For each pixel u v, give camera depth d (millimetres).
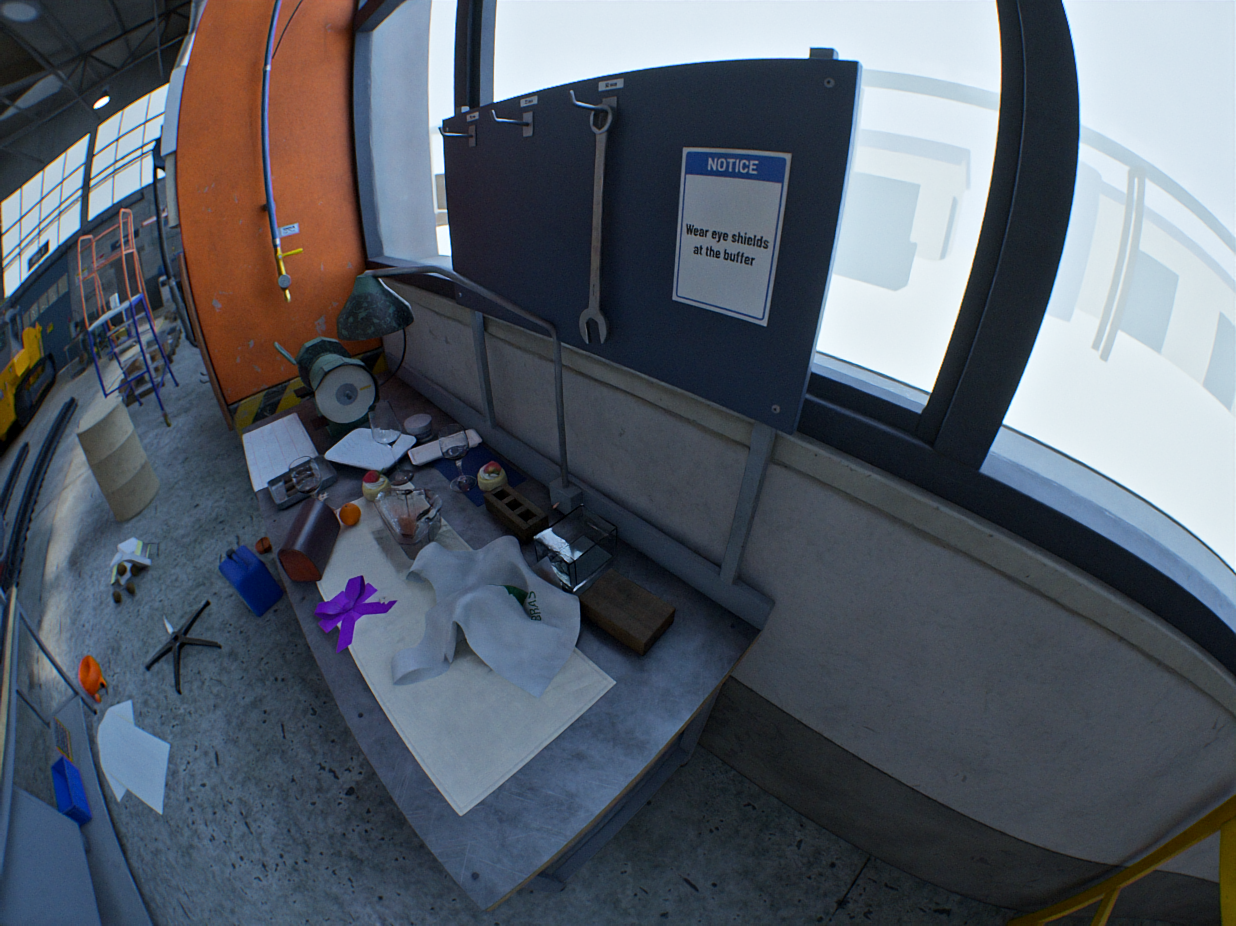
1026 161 294
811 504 691
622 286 659
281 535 921
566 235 689
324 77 1070
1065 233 300
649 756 609
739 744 1190
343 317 656
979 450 466
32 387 2903
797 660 864
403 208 1643
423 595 834
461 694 669
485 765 573
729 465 777
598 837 973
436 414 1441
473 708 651
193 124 743
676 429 829
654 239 582
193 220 965
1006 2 191
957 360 462
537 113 607
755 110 408
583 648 771
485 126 699
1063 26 147
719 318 570
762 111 404
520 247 781
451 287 1166
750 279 514
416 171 1600
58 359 5008
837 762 913
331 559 882
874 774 839
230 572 1473
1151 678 326
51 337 4372
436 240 1837
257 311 1344
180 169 807
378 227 1567
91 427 1438
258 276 1289
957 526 499
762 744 1104
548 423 1125
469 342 1247
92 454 1490
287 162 1163
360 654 701
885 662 704
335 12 900
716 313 570
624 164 554
